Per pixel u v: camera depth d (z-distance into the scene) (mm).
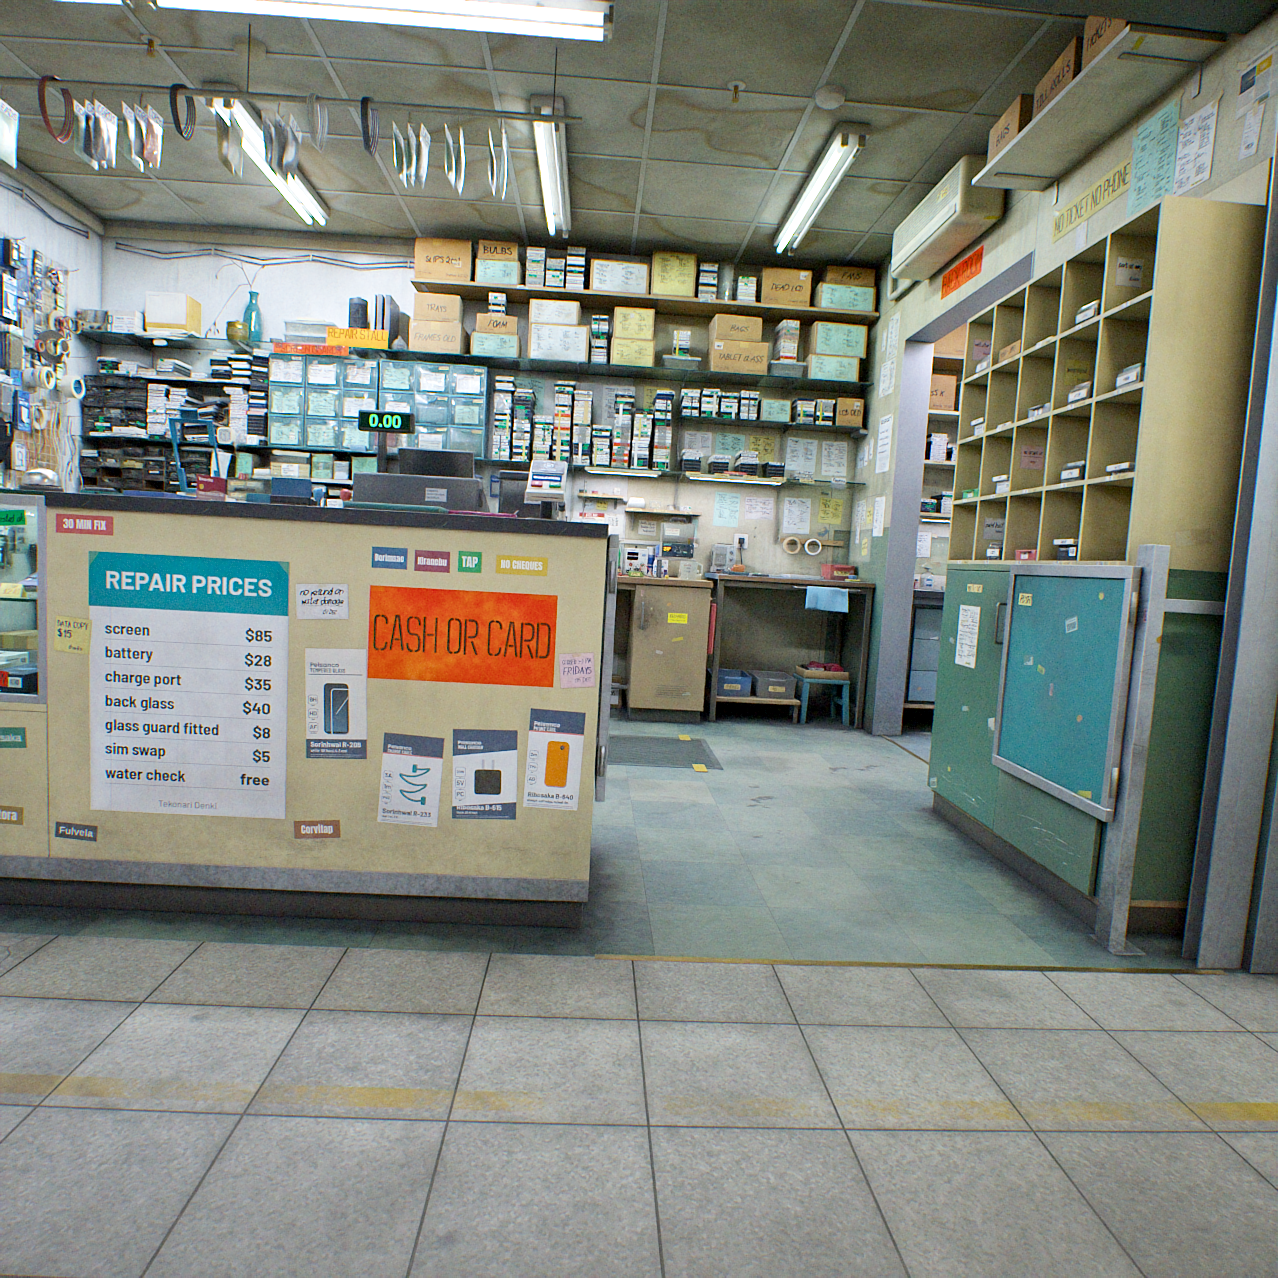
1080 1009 1701
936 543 5163
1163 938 2073
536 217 4439
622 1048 1480
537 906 1948
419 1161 1173
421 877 1885
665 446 4820
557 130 3340
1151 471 1983
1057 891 2277
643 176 3885
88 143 2839
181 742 1833
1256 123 2000
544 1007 1601
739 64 2965
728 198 4073
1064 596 2227
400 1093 1319
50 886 1889
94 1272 954
